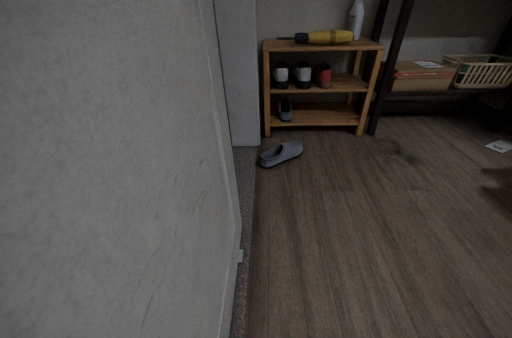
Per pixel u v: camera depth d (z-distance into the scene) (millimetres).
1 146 84
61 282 108
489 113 1391
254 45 943
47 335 101
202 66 339
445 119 1451
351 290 622
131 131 164
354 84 1192
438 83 1162
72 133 115
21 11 92
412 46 1296
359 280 643
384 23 1229
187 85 276
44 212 100
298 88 1150
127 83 160
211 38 394
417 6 1183
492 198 890
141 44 178
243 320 569
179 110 251
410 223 800
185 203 266
